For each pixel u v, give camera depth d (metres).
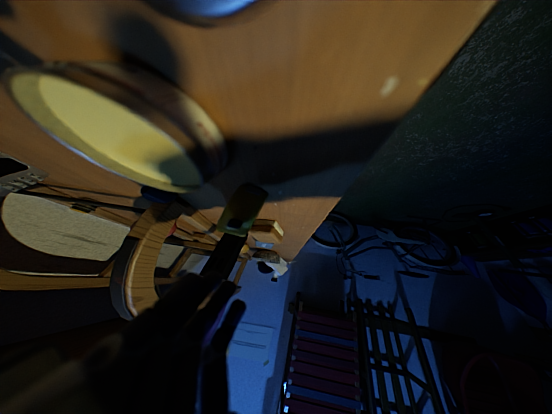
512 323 1.077
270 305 1.109
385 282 1.249
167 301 0.074
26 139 0.138
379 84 0.061
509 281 1.150
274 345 0.957
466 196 0.984
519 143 0.639
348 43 0.052
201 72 0.067
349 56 0.055
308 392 0.660
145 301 0.183
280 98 0.072
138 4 0.052
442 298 1.177
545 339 0.986
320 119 0.078
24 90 0.059
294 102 0.072
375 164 0.867
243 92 0.072
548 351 0.975
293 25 0.051
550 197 0.877
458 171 0.817
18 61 0.076
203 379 0.082
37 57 0.073
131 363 0.059
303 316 0.825
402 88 0.061
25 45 0.069
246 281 1.222
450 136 0.659
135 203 0.263
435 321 1.071
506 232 1.209
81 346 0.323
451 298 1.179
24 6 0.057
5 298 0.278
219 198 0.186
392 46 0.051
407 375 0.842
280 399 0.746
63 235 0.331
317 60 0.057
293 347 0.749
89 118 0.073
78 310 0.388
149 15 0.054
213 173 0.102
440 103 0.558
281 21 0.050
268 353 0.930
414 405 0.782
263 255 0.452
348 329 0.796
